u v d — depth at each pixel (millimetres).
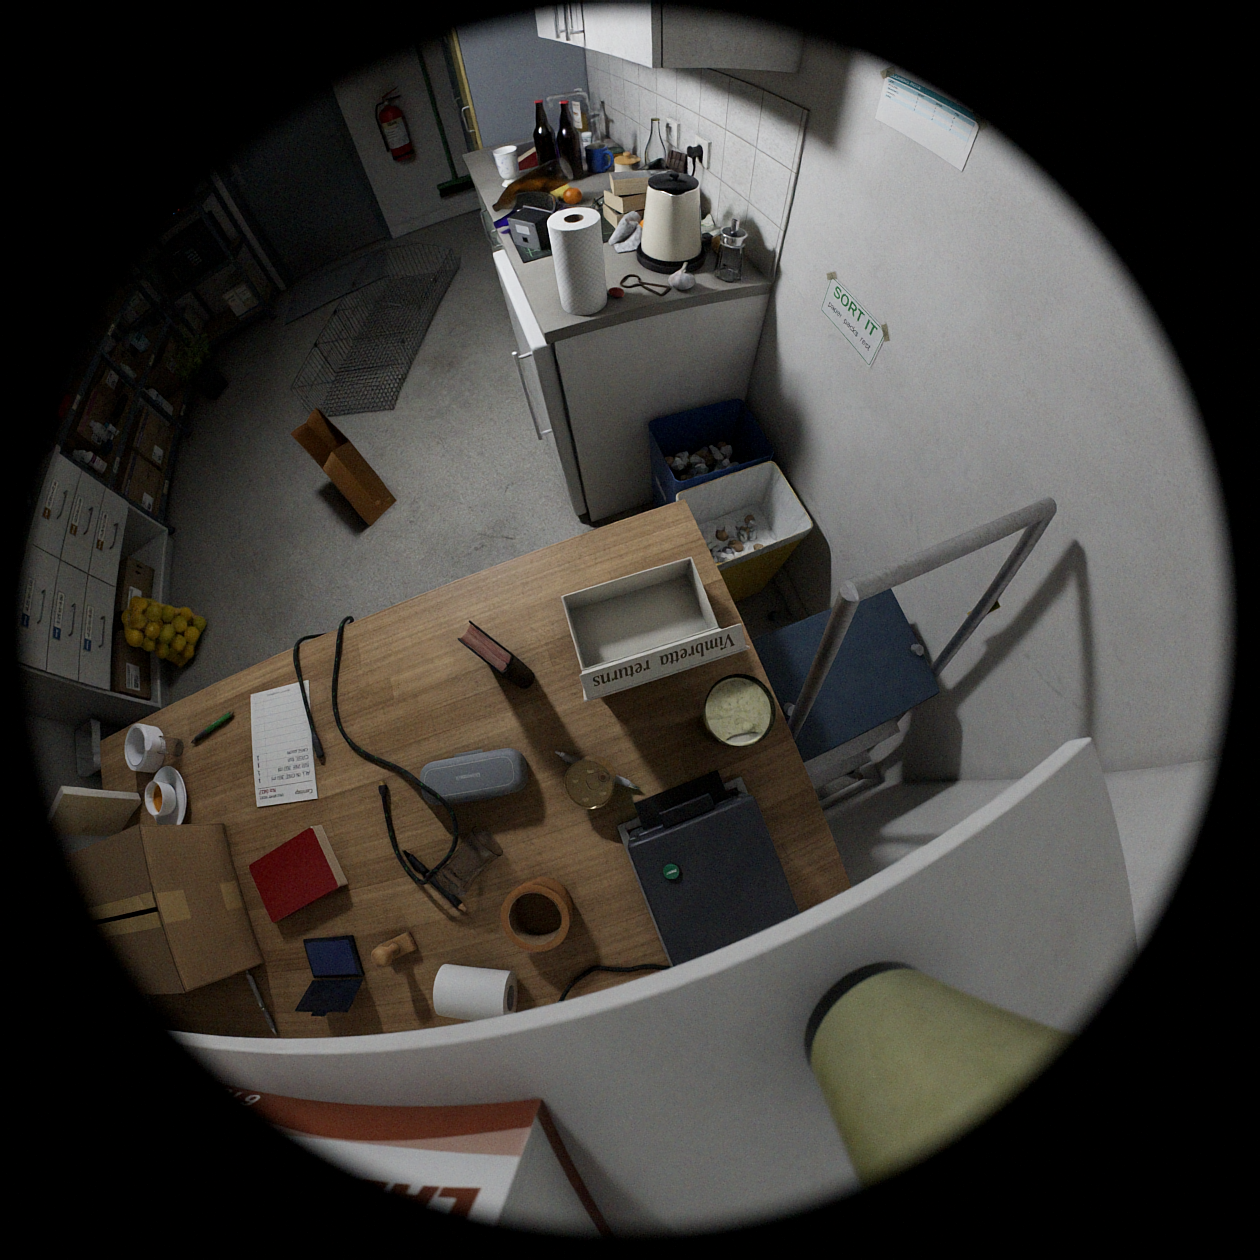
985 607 683
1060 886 159
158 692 1553
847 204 646
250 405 2172
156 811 629
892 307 691
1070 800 172
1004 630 724
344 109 1605
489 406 2017
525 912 622
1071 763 177
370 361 2102
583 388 1154
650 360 1138
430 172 2298
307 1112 124
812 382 1042
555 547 800
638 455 1514
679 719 704
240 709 728
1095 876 157
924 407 734
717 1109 141
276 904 596
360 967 584
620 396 1229
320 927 610
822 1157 126
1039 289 405
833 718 863
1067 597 561
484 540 1800
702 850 530
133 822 653
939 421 712
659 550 791
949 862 169
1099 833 164
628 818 662
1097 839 163
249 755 701
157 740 642
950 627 878
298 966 585
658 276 1003
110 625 1330
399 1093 143
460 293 2327
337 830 662
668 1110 142
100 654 1242
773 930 178
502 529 1811
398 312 2313
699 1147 134
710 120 821
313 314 2407
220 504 1954
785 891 509
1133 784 439
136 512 1612
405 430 2002
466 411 2016
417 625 765
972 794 836
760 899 508
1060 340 415
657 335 1065
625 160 1098
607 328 997
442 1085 146
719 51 464
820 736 853
